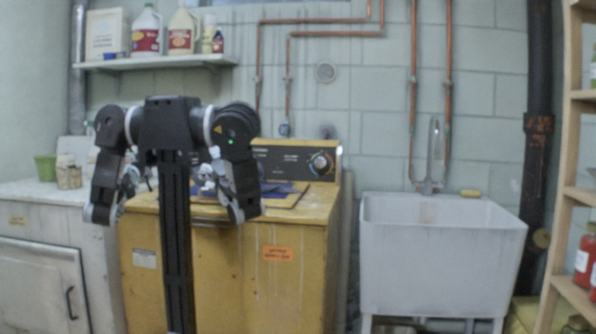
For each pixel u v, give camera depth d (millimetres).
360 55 1857
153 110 922
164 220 999
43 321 1407
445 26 1776
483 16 1734
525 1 1687
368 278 1404
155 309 1334
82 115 2057
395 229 1353
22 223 1387
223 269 1268
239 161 968
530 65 1607
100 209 942
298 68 1911
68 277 1351
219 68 1965
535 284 1848
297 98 1933
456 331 1870
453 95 1813
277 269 1239
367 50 1849
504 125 1792
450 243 1332
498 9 1717
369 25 1830
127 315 1359
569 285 985
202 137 934
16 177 1751
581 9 949
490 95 1783
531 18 1567
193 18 1956
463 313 1373
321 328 1245
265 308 1265
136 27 1817
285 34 1897
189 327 1035
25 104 1781
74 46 1976
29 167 1840
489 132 1809
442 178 1808
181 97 913
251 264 1250
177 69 2008
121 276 1337
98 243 1335
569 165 1018
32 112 1835
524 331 1250
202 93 2004
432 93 1828
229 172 993
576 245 1466
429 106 1839
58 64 1994
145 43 1823
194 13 1951
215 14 1936
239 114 912
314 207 1320
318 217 1196
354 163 1934
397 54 1829
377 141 1902
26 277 1389
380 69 1852
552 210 1735
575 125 999
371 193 1861
